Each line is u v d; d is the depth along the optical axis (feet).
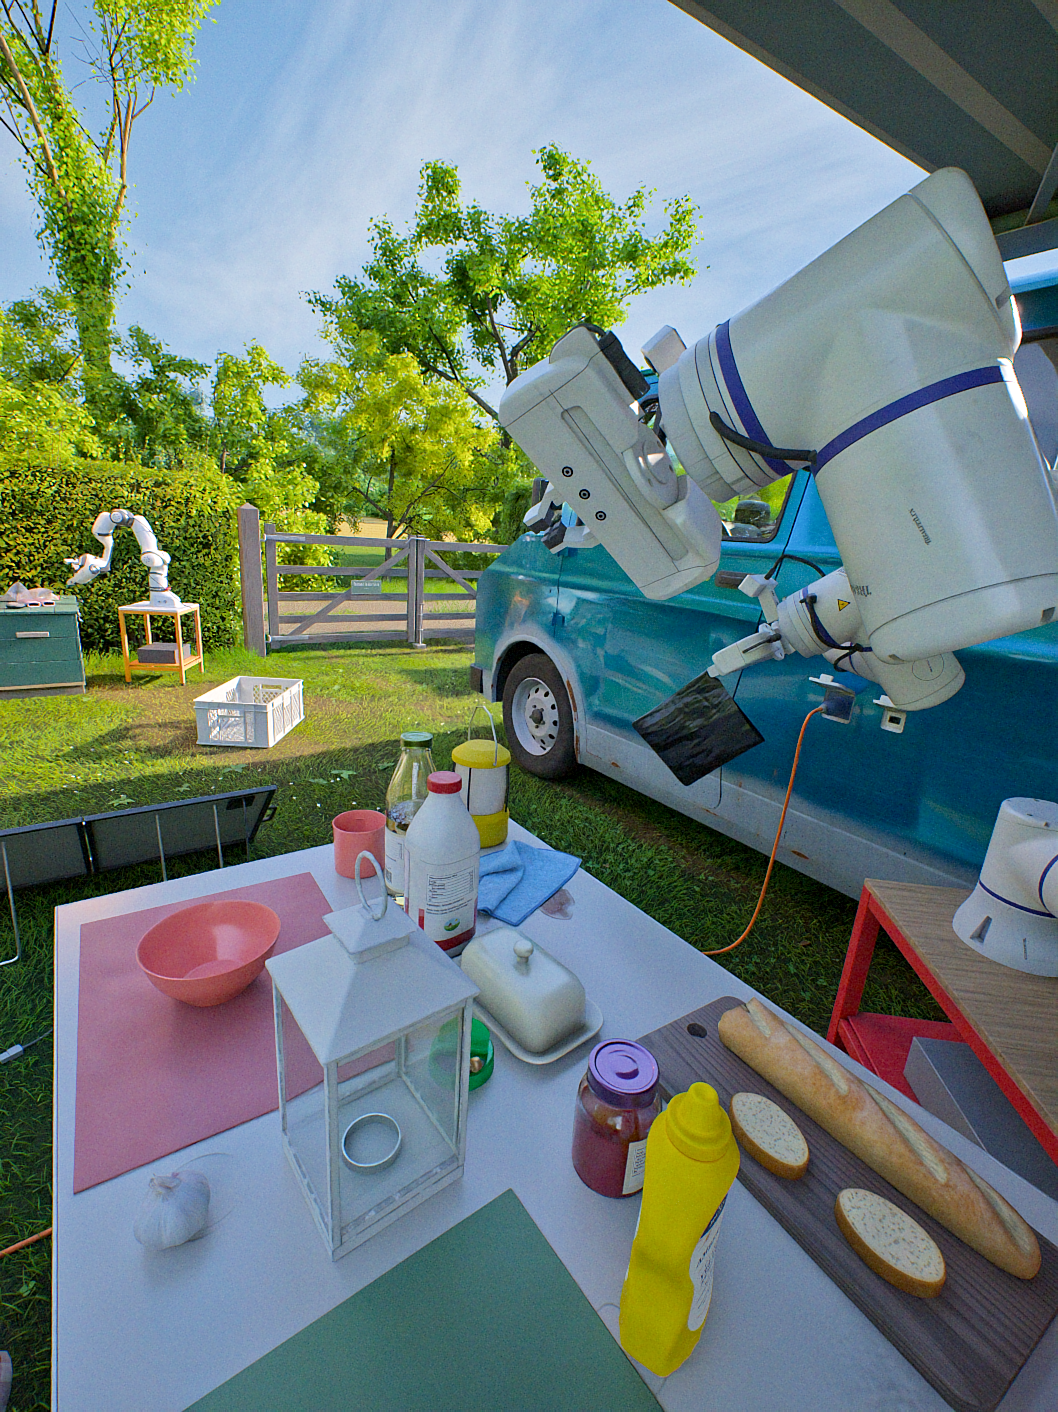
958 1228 1.590
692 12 2.887
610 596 8.473
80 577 14.302
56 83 33.563
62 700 13.135
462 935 2.604
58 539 15.972
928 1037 4.828
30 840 5.807
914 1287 1.471
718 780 7.365
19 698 13.137
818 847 6.459
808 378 1.101
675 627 7.652
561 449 1.421
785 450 1.168
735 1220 1.670
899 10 2.863
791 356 1.099
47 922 6.081
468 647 22.477
